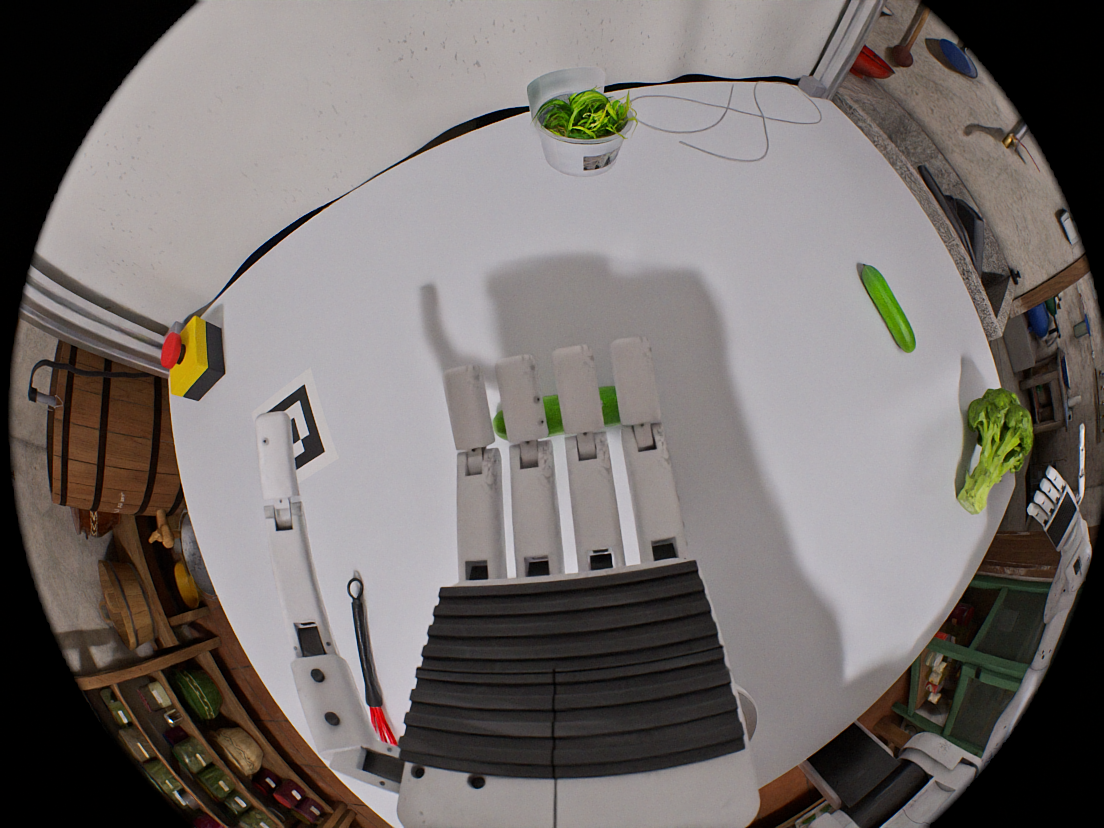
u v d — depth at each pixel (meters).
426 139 0.341
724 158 0.339
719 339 0.311
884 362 0.307
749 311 0.314
